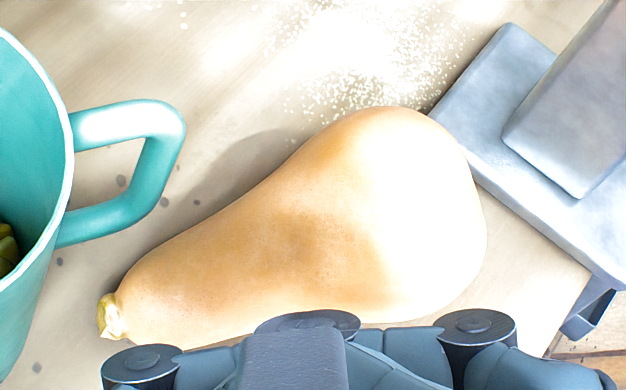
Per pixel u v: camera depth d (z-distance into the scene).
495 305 0.370
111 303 0.311
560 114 0.364
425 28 0.422
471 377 0.190
